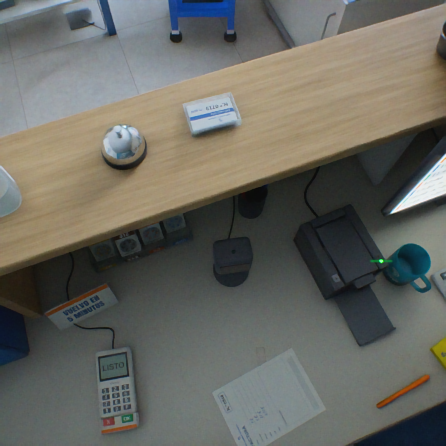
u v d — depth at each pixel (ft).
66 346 3.166
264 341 3.163
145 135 2.611
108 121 2.656
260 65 2.820
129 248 3.364
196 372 3.082
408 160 3.763
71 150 2.575
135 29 7.761
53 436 2.925
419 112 2.655
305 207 3.593
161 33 7.712
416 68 2.796
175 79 7.283
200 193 2.448
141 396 3.022
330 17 5.841
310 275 3.359
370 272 3.004
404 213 3.560
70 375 3.084
